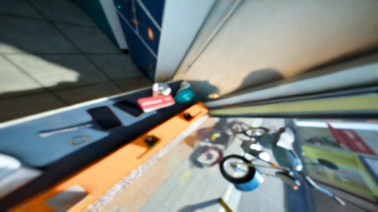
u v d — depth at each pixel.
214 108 0.657
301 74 0.320
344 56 0.252
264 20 0.301
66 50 0.700
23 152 0.250
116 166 0.285
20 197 0.233
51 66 0.635
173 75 0.971
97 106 0.364
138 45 0.581
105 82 0.797
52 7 0.712
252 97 0.411
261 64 0.391
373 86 0.192
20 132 0.255
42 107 0.572
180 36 0.438
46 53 0.636
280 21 0.281
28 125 0.265
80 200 0.210
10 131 0.247
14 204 0.227
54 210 0.206
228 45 0.423
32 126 0.268
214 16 0.381
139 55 0.684
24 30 0.604
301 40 0.280
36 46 0.617
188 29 0.418
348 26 0.221
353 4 0.202
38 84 0.584
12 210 0.200
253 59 0.397
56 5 0.729
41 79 0.596
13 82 0.534
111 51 0.885
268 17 0.291
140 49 0.602
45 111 0.575
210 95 0.787
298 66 0.323
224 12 0.352
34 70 0.588
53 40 0.672
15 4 0.608
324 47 0.263
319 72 0.263
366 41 0.220
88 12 0.722
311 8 0.236
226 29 0.385
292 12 0.257
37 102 0.566
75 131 0.314
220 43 0.440
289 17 0.266
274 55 0.344
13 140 0.246
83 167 0.296
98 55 0.814
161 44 0.430
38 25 0.646
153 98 0.339
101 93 0.761
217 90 0.685
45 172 0.262
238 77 0.501
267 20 0.297
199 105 0.585
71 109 0.321
